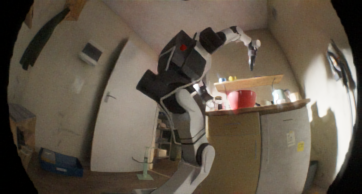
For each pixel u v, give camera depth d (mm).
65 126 710
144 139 1546
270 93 1078
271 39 1290
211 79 1593
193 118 518
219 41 570
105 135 1055
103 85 1296
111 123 1164
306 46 513
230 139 690
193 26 1767
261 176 464
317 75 435
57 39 575
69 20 638
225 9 1334
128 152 1260
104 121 1089
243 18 1401
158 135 2783
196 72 593
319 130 376
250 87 1251
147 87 444
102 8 1136
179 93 489
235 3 1181
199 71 609
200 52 631
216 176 613
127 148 1266
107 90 1192
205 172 449
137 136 1454
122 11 1412
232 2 1180
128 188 717
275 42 1235
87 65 1066
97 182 583
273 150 505
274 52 1204
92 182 535
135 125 1469
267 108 613
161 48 2372
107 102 1170
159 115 2411
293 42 752
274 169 435
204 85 1046
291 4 428
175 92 511
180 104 492
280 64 1103
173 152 2518
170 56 529
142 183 924
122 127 1286
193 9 1435
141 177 1088
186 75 600
